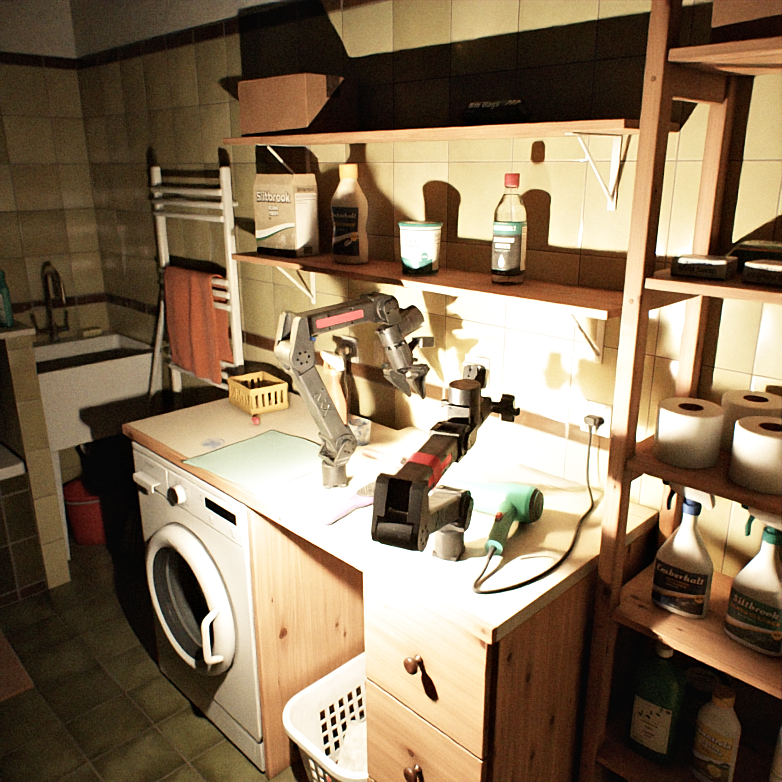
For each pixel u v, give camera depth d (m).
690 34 1.338
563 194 1.598
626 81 1.442
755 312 1.361
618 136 1.462
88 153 3.293
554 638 1.360
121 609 2.754
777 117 1.264
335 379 2.058
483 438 1.927
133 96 2.881
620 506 1.318
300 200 2.063
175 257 2.920
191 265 2.841
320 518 1.564
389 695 1.450
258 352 2.630
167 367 3.188
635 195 1.166
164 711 2.239
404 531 1.134
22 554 2.779
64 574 2.915
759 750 1.499
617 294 1.507
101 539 3.218
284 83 1.885
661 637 1.317
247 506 1.738
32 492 2.753
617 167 1.489
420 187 1.895
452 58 1.733
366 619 1.447
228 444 1.980
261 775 2.004
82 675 2.398
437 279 1.708
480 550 1.433
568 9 1.496
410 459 1.218
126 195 3.112
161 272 2.809
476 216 1.784
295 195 2.046
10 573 2.762
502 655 1.231
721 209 1.355
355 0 1.916
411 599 1.328
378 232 2.045
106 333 3.470
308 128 1.866
